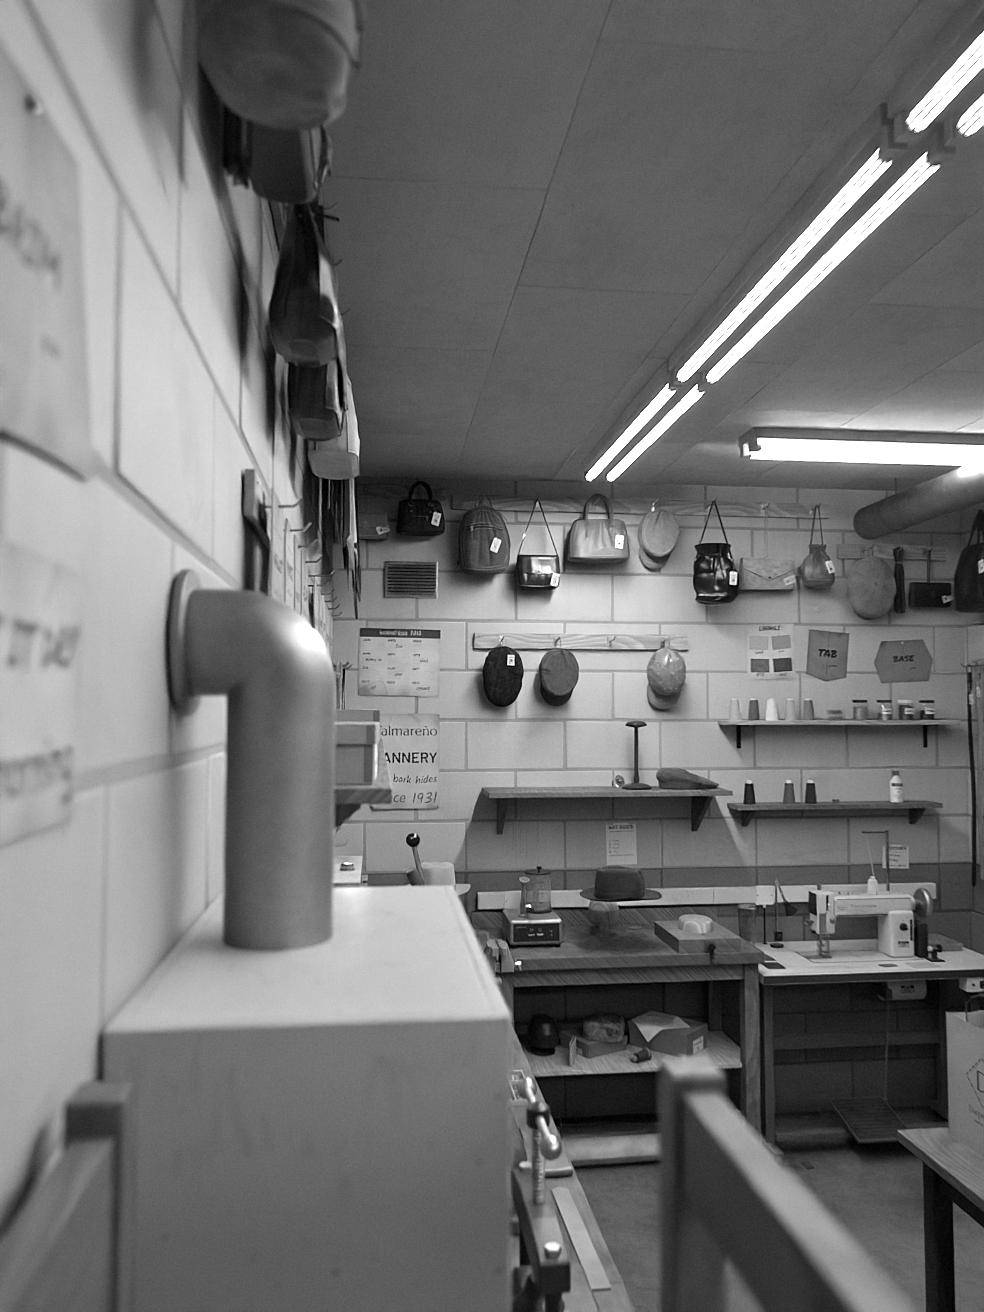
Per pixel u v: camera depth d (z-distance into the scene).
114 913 0.761
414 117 1.755
